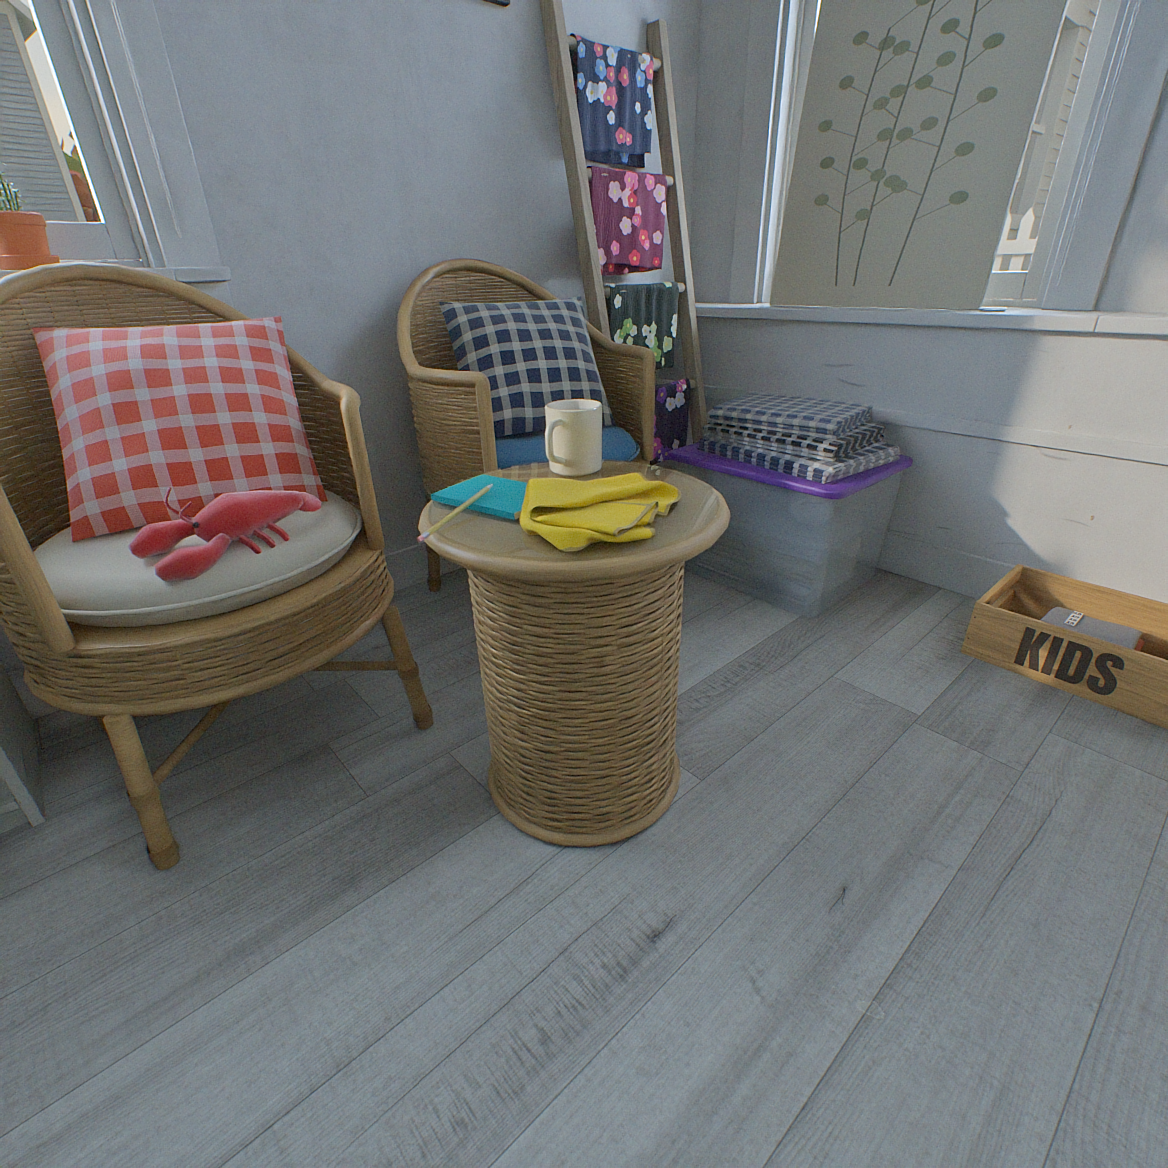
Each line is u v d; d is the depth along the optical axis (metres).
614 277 1.869
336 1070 0.676
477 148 1.471
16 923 0.843
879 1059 0.672
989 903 0.831
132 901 0.868
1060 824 0.944
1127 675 1.143
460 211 1.493
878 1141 0.609
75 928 0.834
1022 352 1.351
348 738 1.163
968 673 1.294
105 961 0.792
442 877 0.889
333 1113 0.642
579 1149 0.610
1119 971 0.748
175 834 0.971
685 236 1.803
